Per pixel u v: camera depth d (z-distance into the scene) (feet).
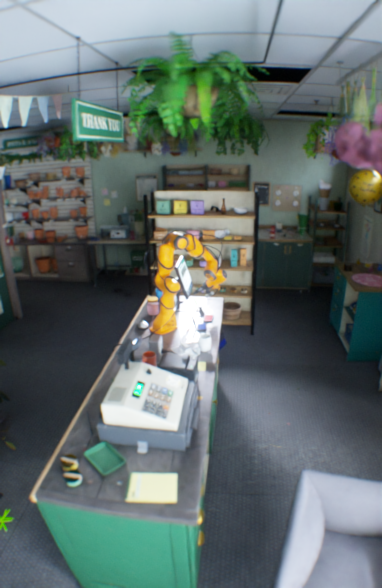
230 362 12.841
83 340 14.328
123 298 18.466
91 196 20.343
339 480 5.154
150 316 9.517
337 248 20.086
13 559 5.604
